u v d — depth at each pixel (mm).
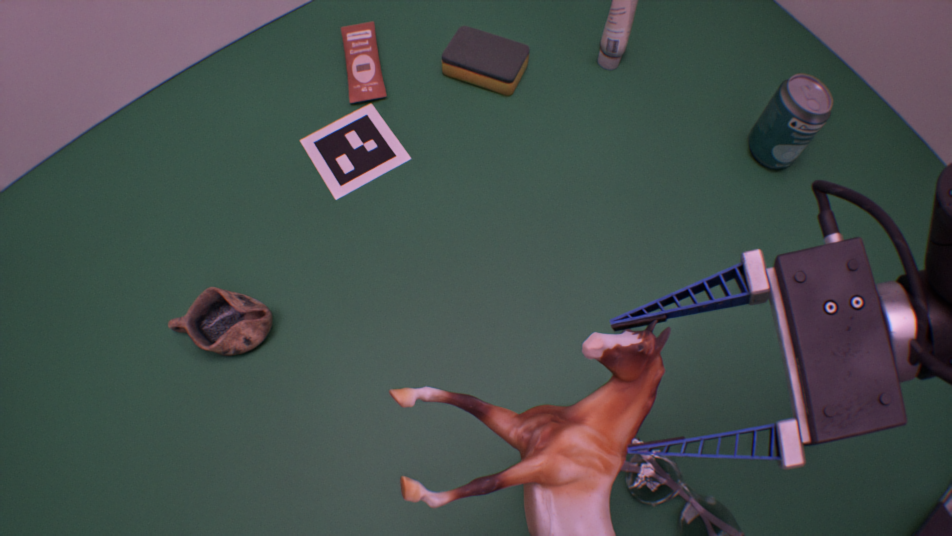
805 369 265
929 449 518
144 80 700
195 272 611
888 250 617
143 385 560
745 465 524
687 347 574
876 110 705
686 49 739
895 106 701
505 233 627
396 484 524
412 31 749
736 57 735
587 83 711
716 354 571
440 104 698
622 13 635
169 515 507
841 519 496
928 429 528
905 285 268
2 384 555
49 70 590
